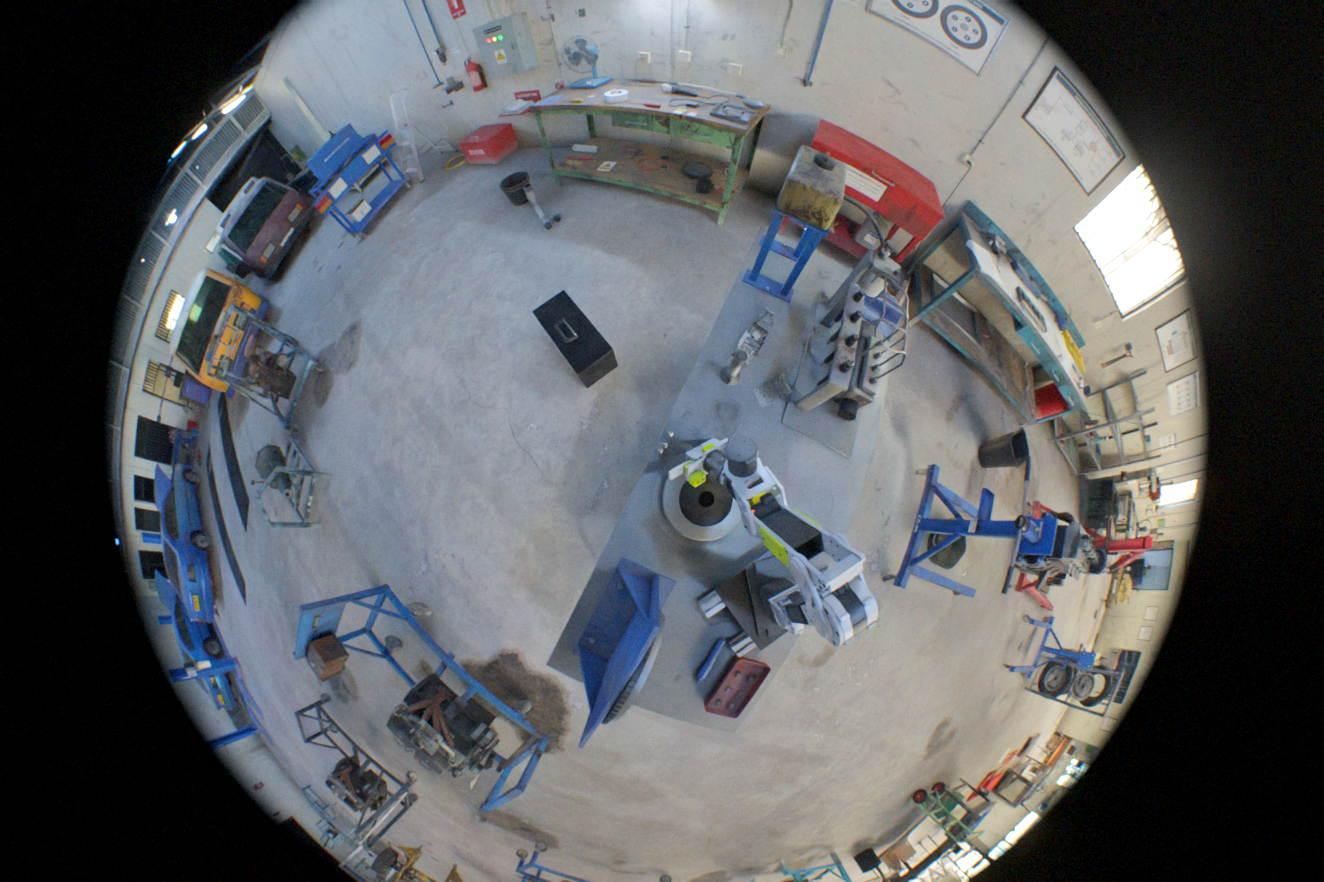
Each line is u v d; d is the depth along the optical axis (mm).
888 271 597
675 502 710
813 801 955
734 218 2014
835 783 999
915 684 1201
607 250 1934
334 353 1829
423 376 1743
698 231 1974
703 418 792
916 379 1720
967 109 484
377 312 1898
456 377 1735
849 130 1192
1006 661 1071
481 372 1739
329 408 1707
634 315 1808
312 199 3022
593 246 1946
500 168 2283
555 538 1525
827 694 1262
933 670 1211
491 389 1712
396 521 1522
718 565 709
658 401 1687
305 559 1394
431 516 1538
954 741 898
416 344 1803
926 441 1620
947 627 1294
